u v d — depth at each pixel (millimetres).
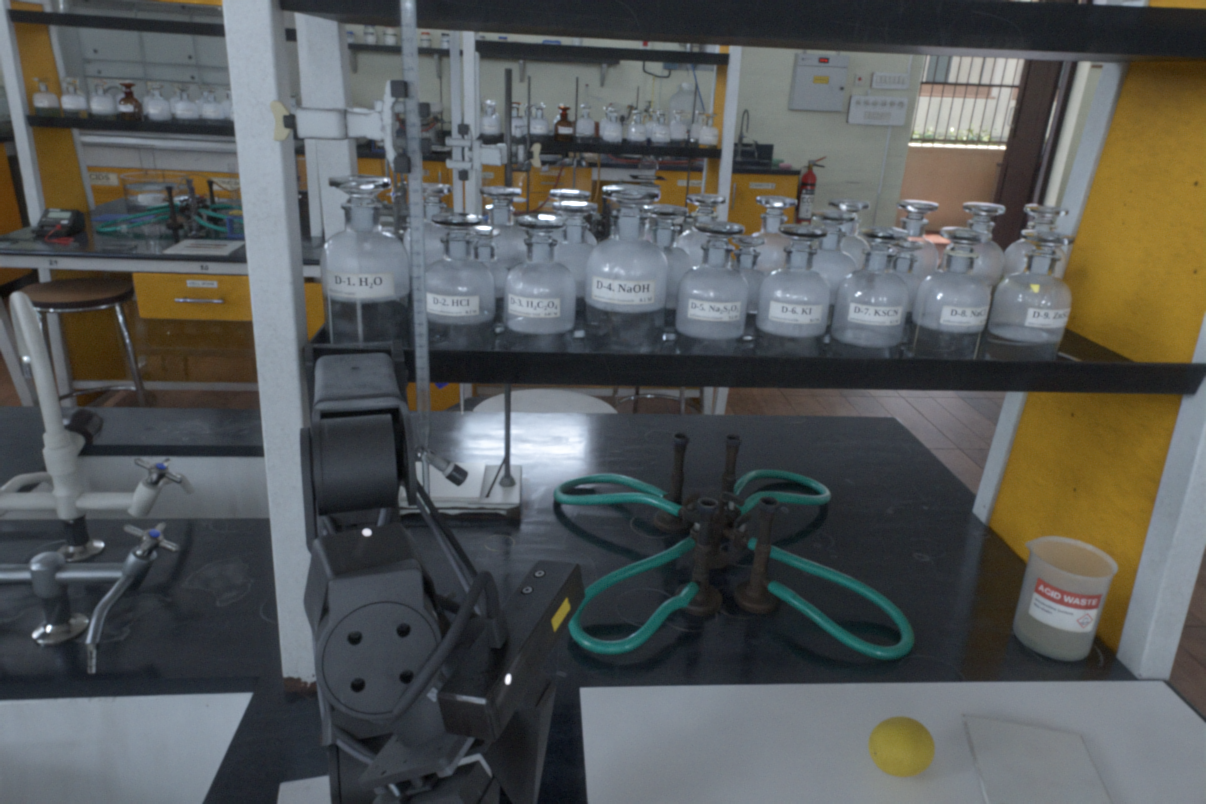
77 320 3271
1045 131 6319
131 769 934
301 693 888
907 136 6010
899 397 4109
